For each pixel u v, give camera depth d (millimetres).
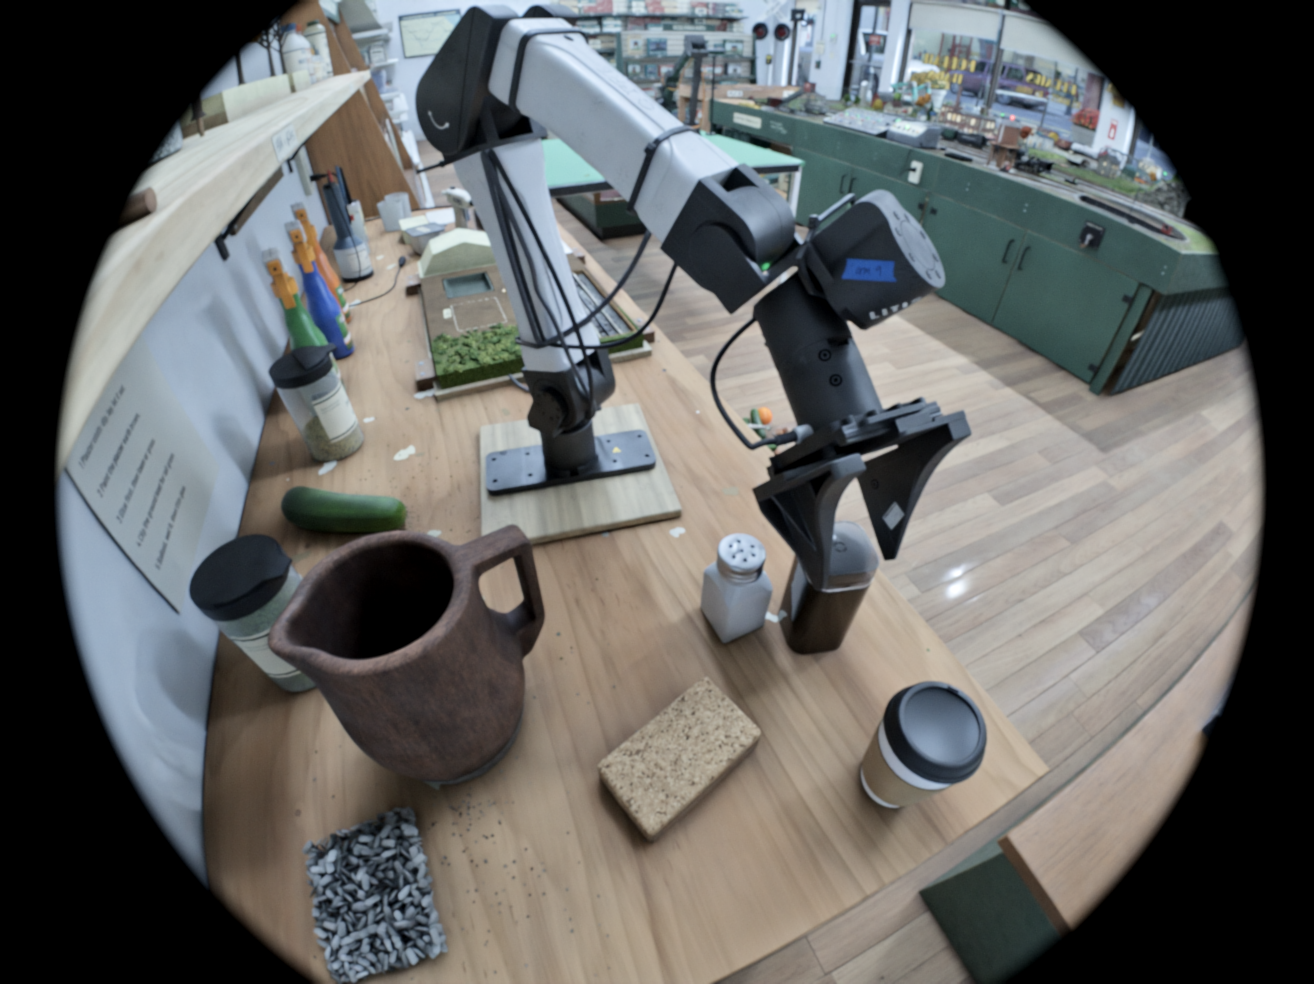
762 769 390
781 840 353
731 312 350
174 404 484
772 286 3321
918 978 881
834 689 437
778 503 359
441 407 744
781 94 6050
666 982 290
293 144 277
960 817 358
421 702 290
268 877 318
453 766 333
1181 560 1656
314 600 300
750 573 415
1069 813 748
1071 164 3437
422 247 1203
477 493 613
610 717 421
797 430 342
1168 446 2150
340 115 1375
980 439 2161
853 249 301
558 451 582
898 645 467
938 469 2017
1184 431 2242
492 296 939
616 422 697
